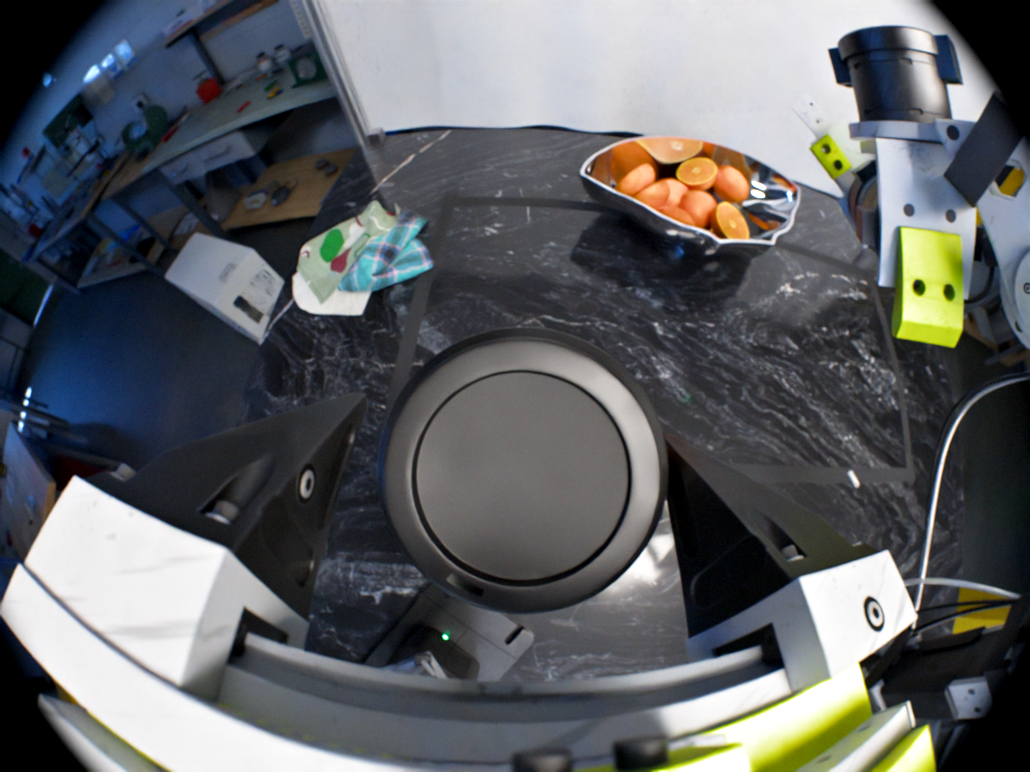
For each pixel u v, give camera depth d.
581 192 0.520
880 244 0.103
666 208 0.442
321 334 0.461
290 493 0.053
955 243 0.067
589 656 0.323
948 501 0.314
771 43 0.297
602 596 0.344
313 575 0.063
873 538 0.324
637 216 0.415
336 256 0.483
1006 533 0.771
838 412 0.388
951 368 1.233
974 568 0.796
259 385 0.442
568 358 0.088
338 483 0.079
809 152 0.461
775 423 0.391
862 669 0.160
